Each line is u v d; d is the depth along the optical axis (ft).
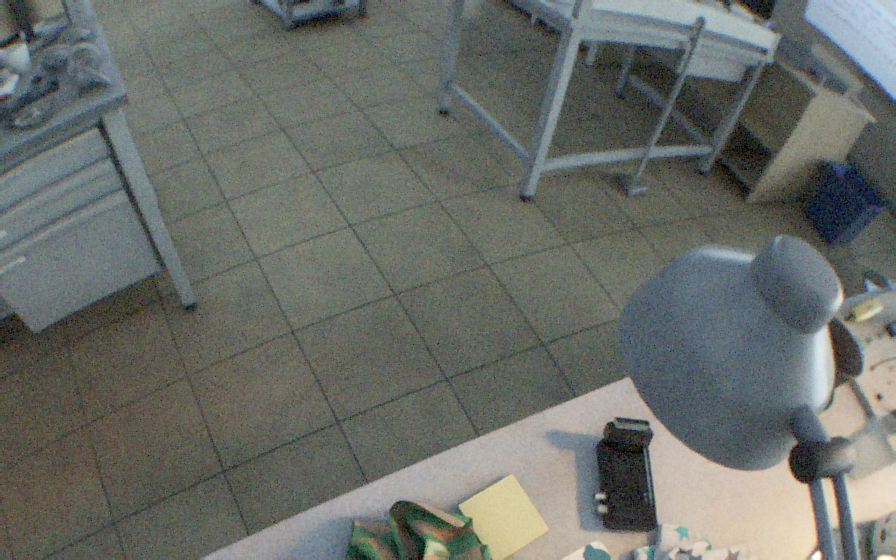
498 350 4.851
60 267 3.773
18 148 2.512
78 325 4.994
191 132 5.716
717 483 1.980
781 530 1.934
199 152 5.598
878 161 5.370
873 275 5.292
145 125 5.812
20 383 4.853
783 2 4.038
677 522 1.943
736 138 5.127
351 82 5.943
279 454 4.621
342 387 4.763
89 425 4.719
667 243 5.239
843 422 2.060
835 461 0.576
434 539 1.751
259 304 4.990
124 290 5.080
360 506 1.962
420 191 5.355
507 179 5.423
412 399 4.731
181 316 4.977
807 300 0.513
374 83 5.933
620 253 5.173
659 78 6.301
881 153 5.118
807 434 0.605
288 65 6.101
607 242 5.208
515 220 5.257
